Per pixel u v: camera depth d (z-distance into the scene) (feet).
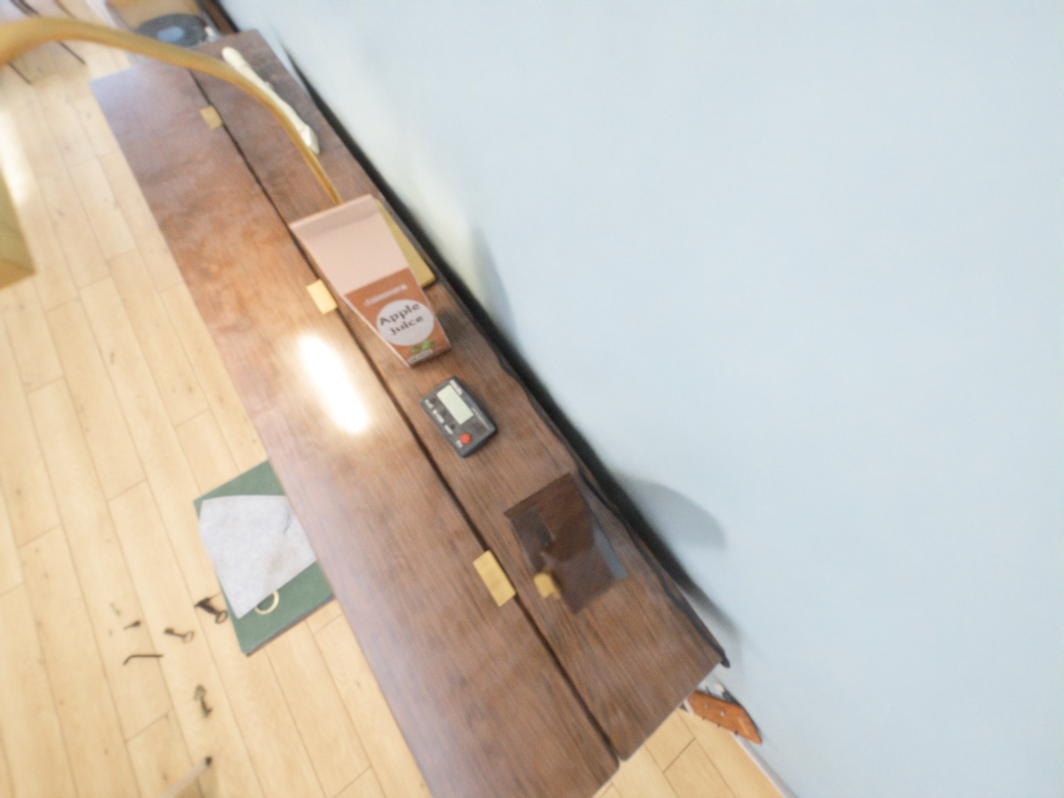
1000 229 0.221
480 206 0.968
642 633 1.228
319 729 4.228
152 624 4.513
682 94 0.337
